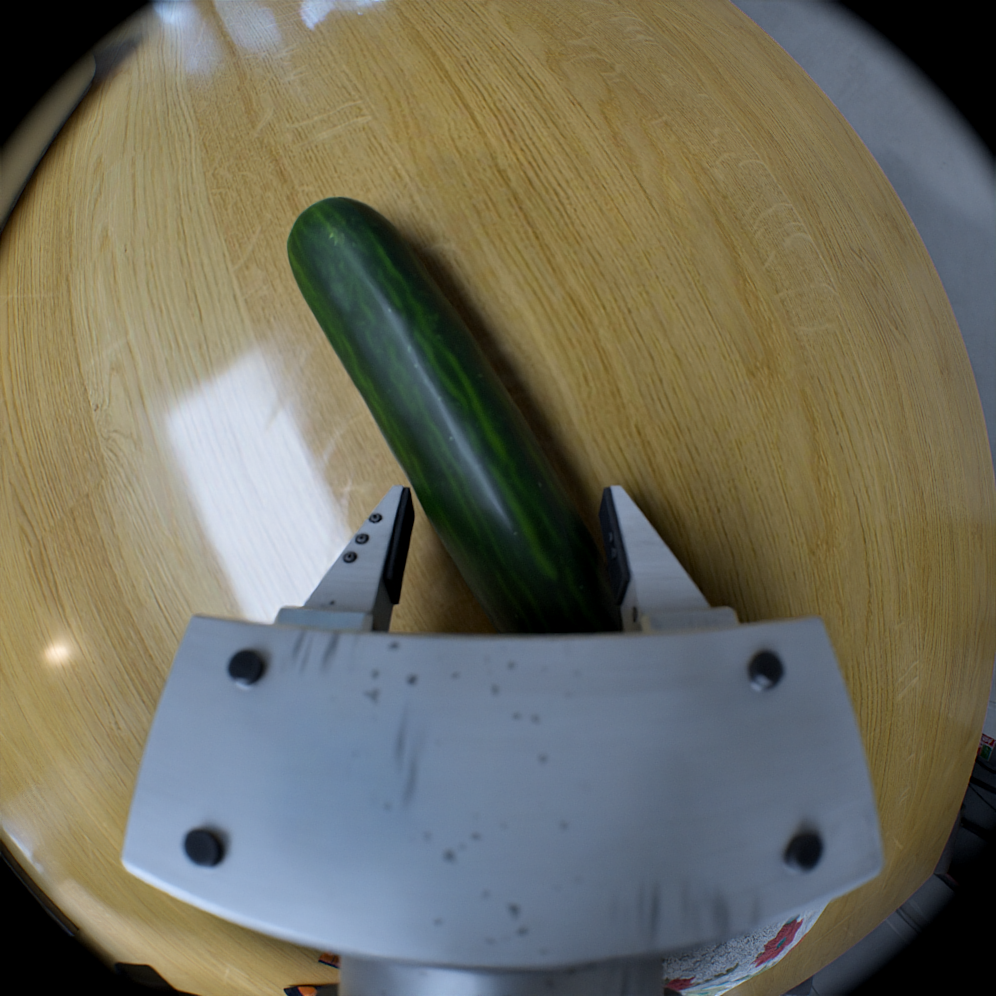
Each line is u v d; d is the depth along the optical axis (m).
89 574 0.140
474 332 0.146
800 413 0.156
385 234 0.108
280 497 0.145
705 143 0.146
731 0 0.326
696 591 0.096
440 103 0.138
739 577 0.158
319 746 0.051
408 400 0.112
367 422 0.146
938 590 0.170
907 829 0.191
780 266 0.152
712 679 0.057
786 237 0.151
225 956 0.157
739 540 0.157
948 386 0.163
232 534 0.145
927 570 0.168
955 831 0.462
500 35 0.136
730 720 0.052
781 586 0.160
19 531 0.135
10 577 0.136
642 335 0.150
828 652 0.058
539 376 0.148
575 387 0.149
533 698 0.057
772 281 0.152
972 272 0.308
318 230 0.106
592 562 0.119
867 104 0.295
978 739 0.193
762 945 0.110
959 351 0.163
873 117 0.304
